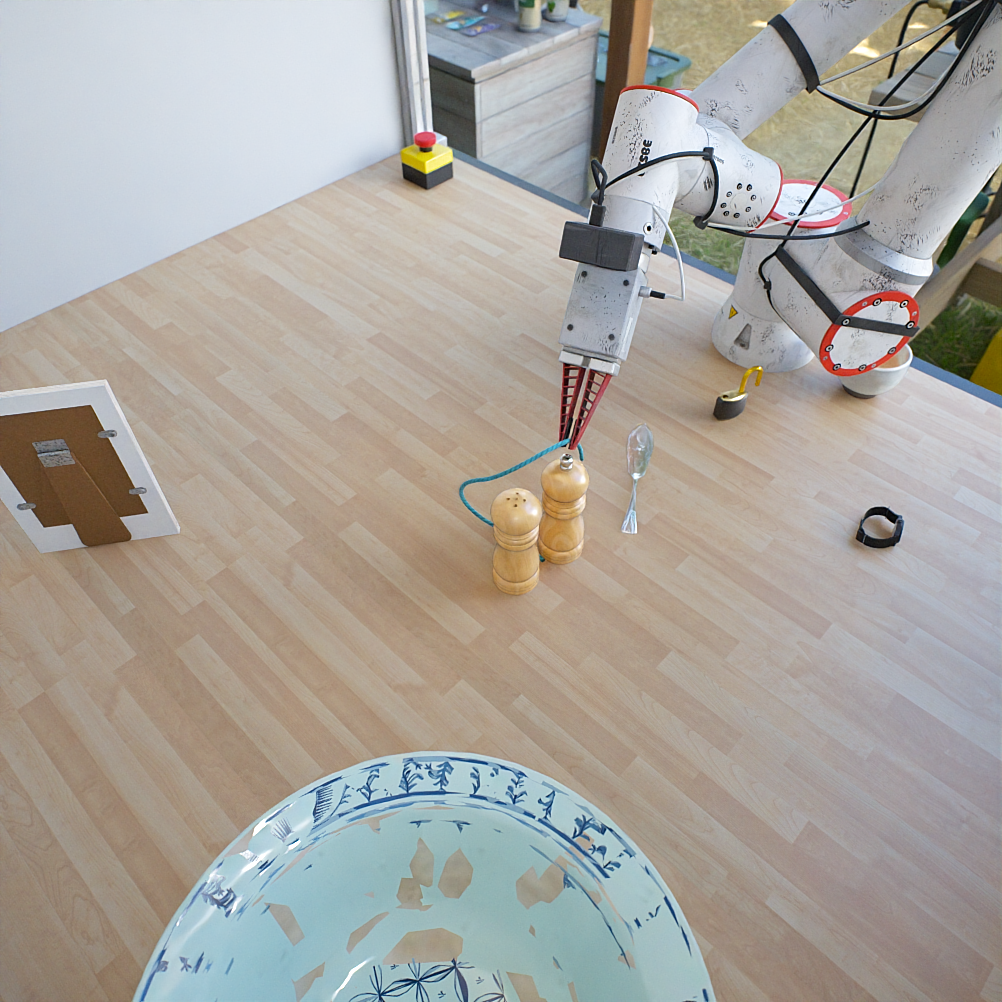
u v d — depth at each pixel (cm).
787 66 82.6
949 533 91.6
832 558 89.4
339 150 145.3
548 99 239.1
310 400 108.0
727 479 97.5
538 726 76.6
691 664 80.8
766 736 75.7
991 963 63.0
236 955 55.3
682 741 75.4
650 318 119.2
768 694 78.5
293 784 73.1
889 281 86.5
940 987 62.0
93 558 90.6
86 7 105.0
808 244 94.9
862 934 64.5
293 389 109.5
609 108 253.1
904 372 101.8
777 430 103.1
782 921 65.2
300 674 80.6
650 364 112.2
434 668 80.9
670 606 85.5
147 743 75.9
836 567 88.6
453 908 64.3
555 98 241.0
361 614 85.2
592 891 57.2
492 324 118.7
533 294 123.6
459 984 61.5
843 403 106.3
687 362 112.4
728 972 62.8
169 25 113.5
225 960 54.6
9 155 107.5
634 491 95.1
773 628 83.5
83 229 119.7
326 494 96.7
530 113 236.8
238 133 129.5
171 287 126.0
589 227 70.7
